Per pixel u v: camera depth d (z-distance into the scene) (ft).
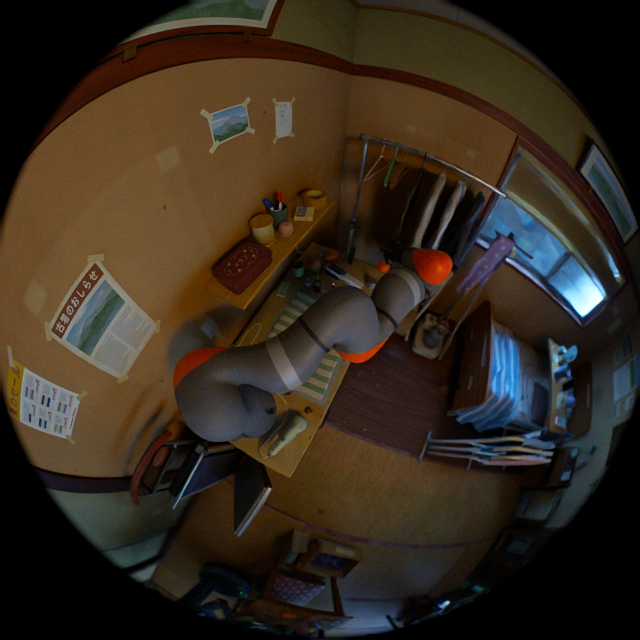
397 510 3.264
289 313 3.212
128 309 1.188
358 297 1.493
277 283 3.733
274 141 1.876
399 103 2.318
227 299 1.917
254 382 1.394
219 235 1.929
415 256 2.223
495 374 3.466
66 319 0.608
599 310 1.808
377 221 4.814
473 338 4.674
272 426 2.354
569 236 1.921
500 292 4.240
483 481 3.298
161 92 0.515
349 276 3.432
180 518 2.535
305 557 2.186
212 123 1.091
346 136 3.368
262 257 1.999
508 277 3.791
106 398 1.032
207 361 1.373
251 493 2.016
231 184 1.721
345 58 1.653
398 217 4.433
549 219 2.148
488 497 2.892
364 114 2.801
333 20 0.741
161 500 1.863
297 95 1.640
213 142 1.237
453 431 4.376
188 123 0.911
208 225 1.724
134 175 0.794
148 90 0.415
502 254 2.627
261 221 2.113
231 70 0.796
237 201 1.927
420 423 4.588
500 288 4.161
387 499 3.485
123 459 1.158
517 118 1.195
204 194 1.491
